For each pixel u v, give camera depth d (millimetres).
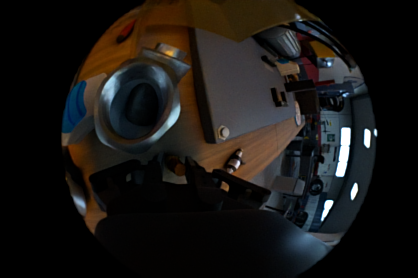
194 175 73
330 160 3619
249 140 248
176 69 59
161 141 136
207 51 139
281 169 2705
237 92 180
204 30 131
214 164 190
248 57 209
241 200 71
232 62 174
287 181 2147
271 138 319
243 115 189
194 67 150
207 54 140
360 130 1176
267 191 71
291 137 477
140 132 76
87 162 55
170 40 122
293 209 2800
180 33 130
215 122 153
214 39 146
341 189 2539
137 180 71
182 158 155
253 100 209
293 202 2812
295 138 3706
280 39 195
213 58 147
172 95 50
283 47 235
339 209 1779
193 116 165
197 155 170
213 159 189
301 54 555
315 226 2124
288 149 2851
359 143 1311
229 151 211
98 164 71
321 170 4181
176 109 52
